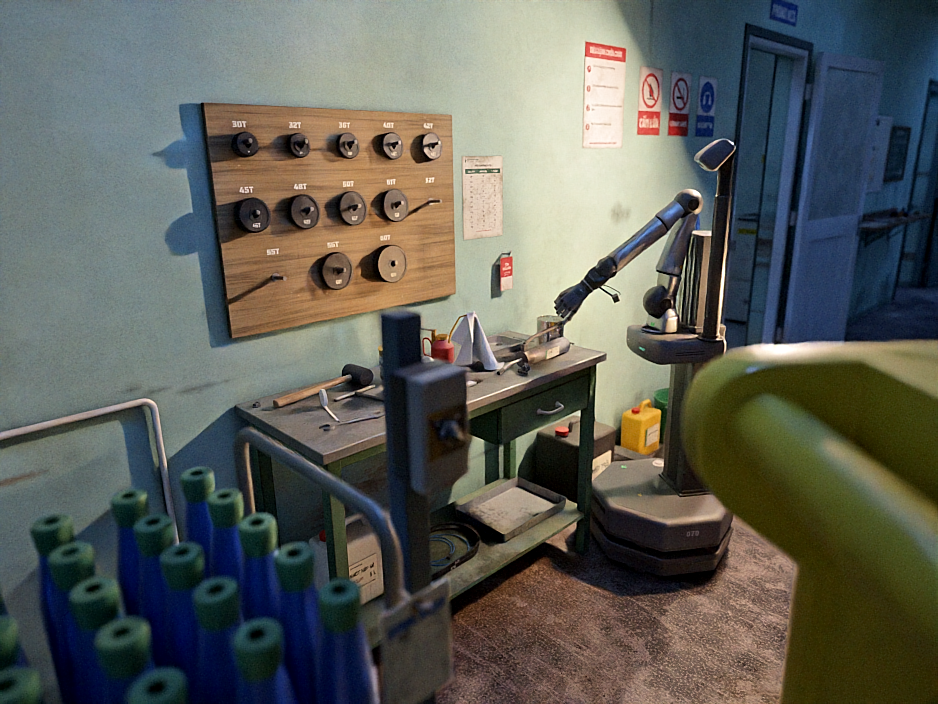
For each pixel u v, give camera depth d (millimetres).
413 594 917
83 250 1534
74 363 1566
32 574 1590
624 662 1979
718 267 2117
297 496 2087
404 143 2093
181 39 1595
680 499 2422
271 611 860
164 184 1631
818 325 4910
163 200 1636
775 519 654
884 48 5185
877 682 604
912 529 391
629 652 2019
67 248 1510
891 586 381
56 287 1510
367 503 771
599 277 2241
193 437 1808
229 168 1716
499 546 2266
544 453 2840
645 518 2312
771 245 4592
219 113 1672
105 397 1629
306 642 787
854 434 626
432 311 2342
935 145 7129
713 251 2113
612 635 2092
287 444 1734
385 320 821
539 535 2328
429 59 2123
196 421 1806
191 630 790
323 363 2060
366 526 1979
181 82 1613
